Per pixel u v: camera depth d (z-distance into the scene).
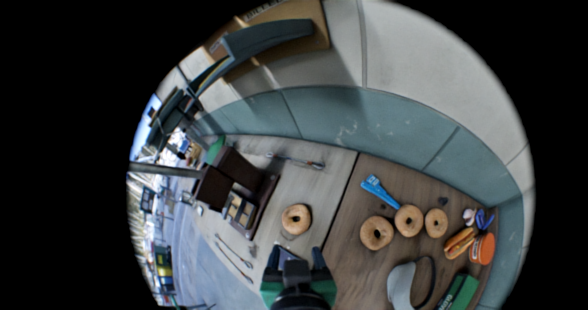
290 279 0.092
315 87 0.225
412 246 0.291
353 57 0.130
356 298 0.266
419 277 0.255
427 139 0.235
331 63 0.154
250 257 0.337
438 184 0.332
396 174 0.363
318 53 0.134
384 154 0.370
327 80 0.199
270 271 0.113
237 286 1.088
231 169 0.260
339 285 0.286
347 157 0.404
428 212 0.298
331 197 0.368
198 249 1.329
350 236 0.326
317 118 0.329
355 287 0.278
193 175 0.167
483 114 0.072
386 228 0.293
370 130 0.303
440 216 0.277
